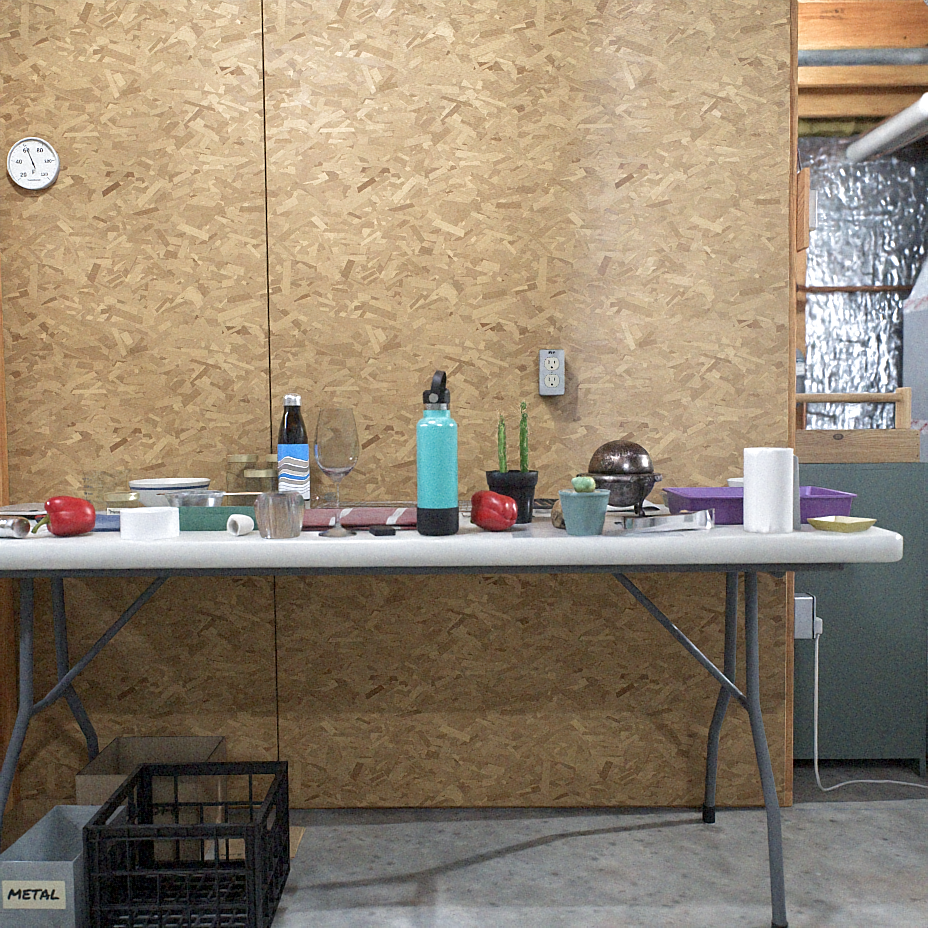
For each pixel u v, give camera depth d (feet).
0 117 7.134
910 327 14.028
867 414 15.114
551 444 7.199
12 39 7.101
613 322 7.142
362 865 6.481
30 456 7.268
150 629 7.325
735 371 7.147
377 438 7.218
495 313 7.153
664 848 6.684
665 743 7.308
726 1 7.003
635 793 7.332
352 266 7.151
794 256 7.134
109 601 7.318
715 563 5.196
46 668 7.355
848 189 14.928
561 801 7.345
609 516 6.311
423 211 7.121
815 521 5.429
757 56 7.020
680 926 5.661
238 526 5.740
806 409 15.118
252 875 5.416
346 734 7.344
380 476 7.233
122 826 5.374
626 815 7.245
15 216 7.172
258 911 5.400
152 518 5.352
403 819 7.218
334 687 7.326
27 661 6.005
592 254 7.117
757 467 5.329
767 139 7.051
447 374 7.183
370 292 7.159
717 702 6.687
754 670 5.919
